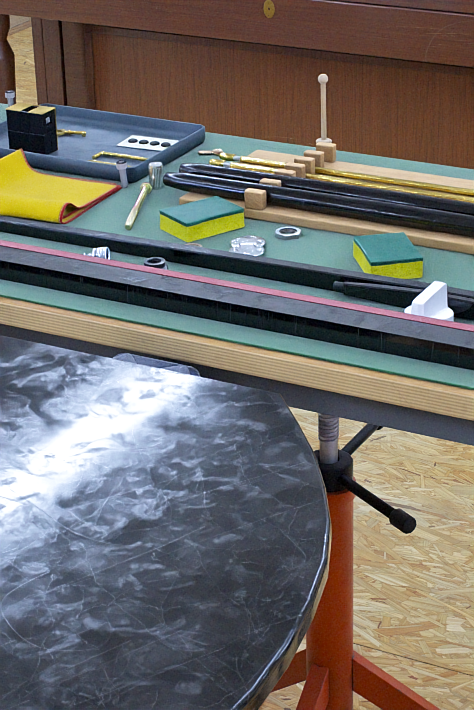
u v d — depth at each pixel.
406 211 1.983
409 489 3.068
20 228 2.031
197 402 1.651
